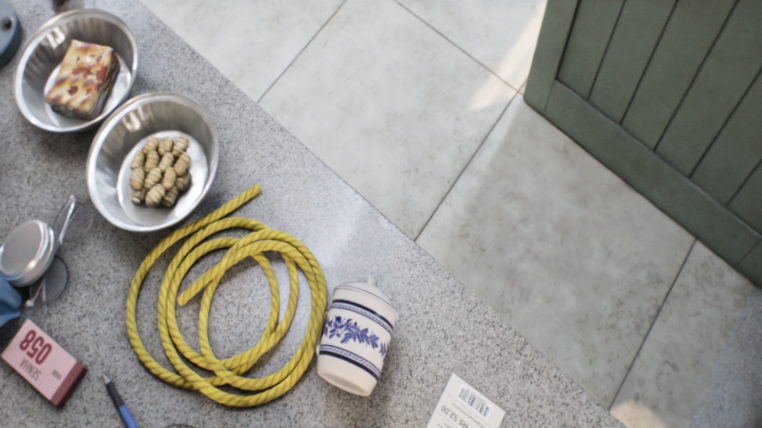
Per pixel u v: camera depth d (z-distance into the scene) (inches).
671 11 58.56
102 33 39.10
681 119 65.04
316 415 30.96
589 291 71.29
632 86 67.06
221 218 35.08
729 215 67.65
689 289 71.25
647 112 67.71
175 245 34.49
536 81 76.82
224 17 86.90
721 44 56.87
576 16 66.83
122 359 32.13
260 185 35.83
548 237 73.86
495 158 77.97
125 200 35.56
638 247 73.25
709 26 56.66
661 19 59.74
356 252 34.21
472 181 76.79
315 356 32.07
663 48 61.49
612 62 67.06
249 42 85.21
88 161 34.51
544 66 74.28
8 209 35.44
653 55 62.89
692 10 56.92
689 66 60.61
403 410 31.00
